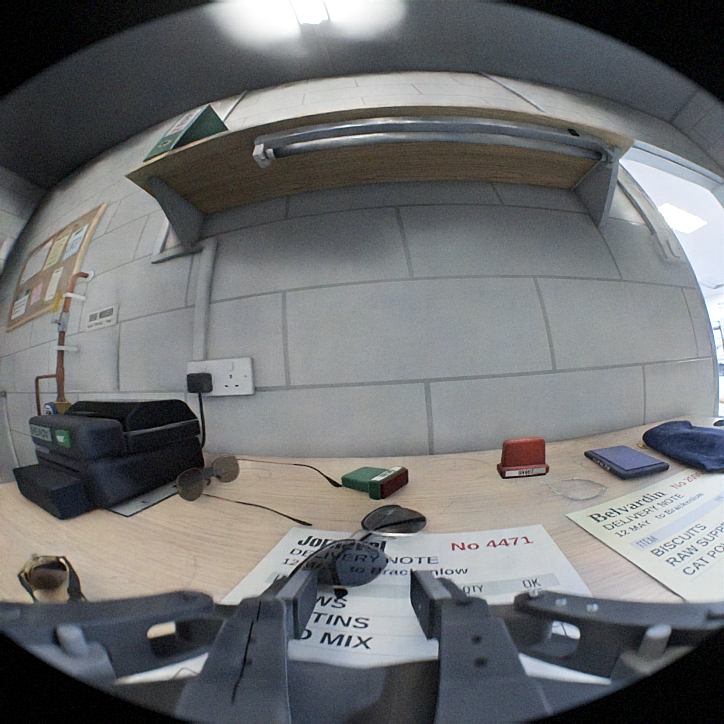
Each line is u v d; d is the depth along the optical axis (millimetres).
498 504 218
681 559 53
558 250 420
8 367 654
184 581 103
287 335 473
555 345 413
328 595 106
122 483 209
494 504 220
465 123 244
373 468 324
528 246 428
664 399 369
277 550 161
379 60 457
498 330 429
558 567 101
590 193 369
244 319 486
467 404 427
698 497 105
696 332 359
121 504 199
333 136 290
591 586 71
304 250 482
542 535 145
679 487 135
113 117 498
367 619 82
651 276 385
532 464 276
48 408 443
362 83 536
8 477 538
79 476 178
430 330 443
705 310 352
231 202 492
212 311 497
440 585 58
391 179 458
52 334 590
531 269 426
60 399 481
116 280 552
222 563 135
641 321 388
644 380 380
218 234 514
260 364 476
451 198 453
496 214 440
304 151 300
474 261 440
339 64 487
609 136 196
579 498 190
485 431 420
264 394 471
